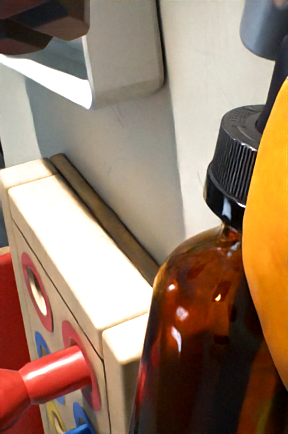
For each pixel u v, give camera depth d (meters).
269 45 0.120
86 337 0.227
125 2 0.172
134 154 0.223
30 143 0.341
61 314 0.251
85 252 0.238
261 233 0.064
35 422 0.622
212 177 0.123
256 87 0.149
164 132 0.198
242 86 0.154
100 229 0.248
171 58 0.180
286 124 0.061
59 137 0.293
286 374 0.068
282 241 0.060
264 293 0.066
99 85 0.176
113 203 0.256
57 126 0.291
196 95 0.174
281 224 0.060
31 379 0.234
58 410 0.318
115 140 0.234
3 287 0.553
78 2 0.084
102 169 0.255
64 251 0.239
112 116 0.230
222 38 0.155
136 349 0.201
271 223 0.062
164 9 0.176
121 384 0.205
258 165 0.067
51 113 0.293
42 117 0.307
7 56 0.256
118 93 0.180
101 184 0.261
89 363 0.232
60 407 0.311
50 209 0.259
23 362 0.590
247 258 0.069
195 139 0.182
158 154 0.206
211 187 0.122
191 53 0.170
